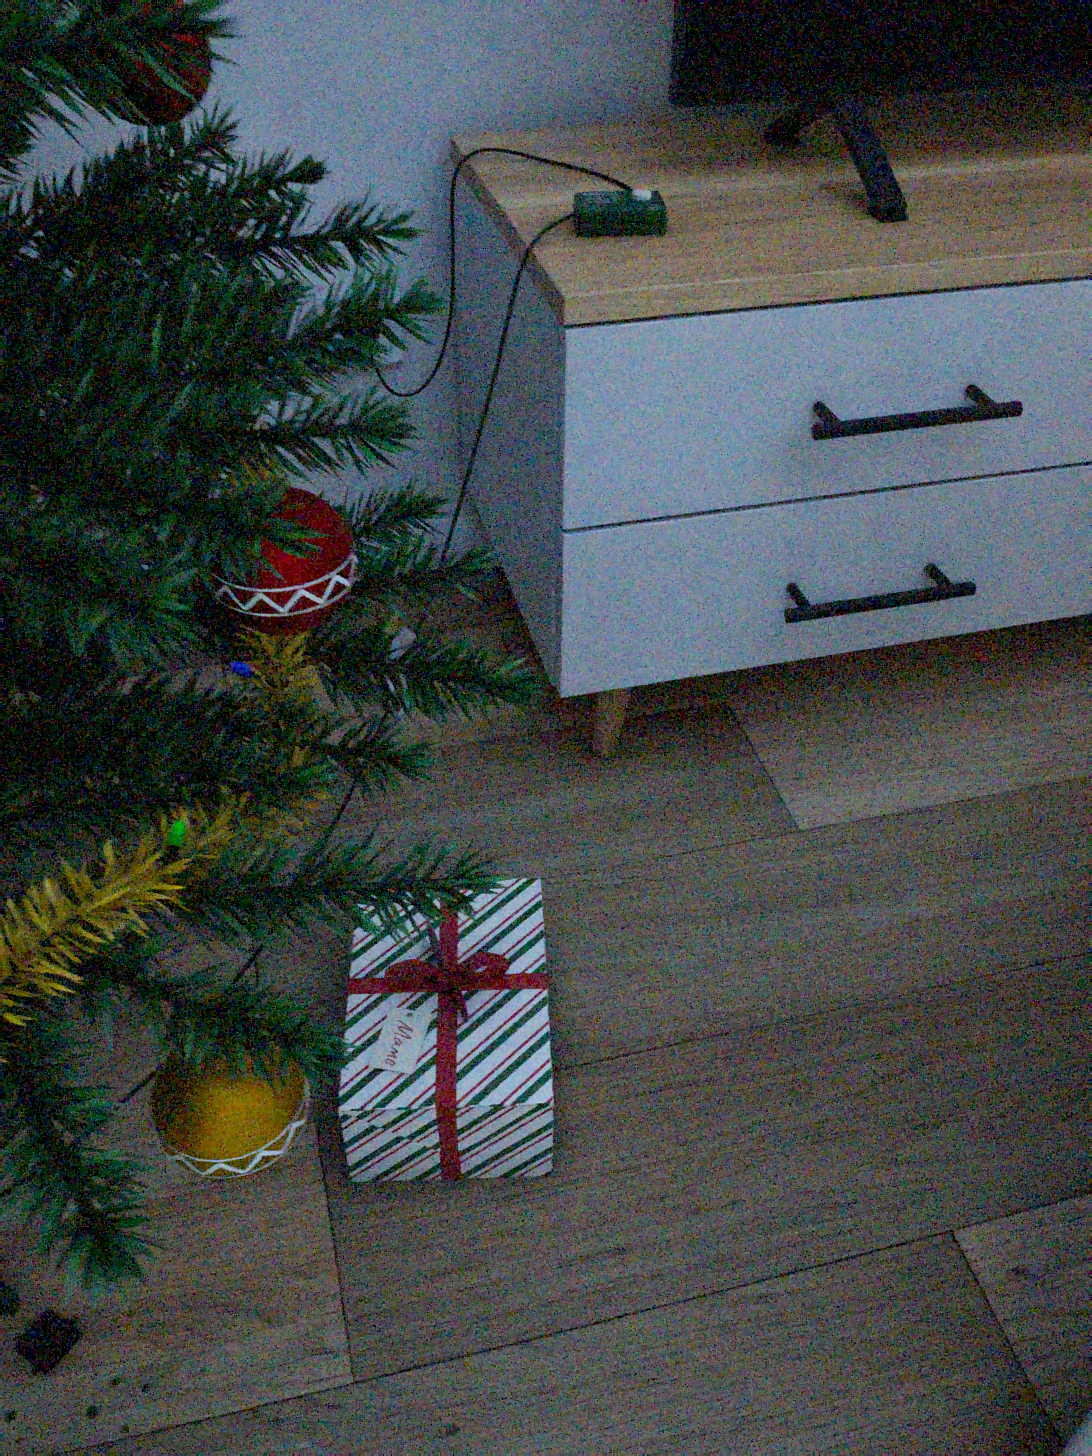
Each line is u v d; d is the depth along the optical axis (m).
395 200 1.198
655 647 1.071
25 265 0.640
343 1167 0.891
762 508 1.009
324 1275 0.830
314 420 0.461
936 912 1.072
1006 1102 0.930
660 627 1.059
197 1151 0.464
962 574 1.105
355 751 0.574
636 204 0.933
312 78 1.114
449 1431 0.756
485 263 1.086
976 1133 0.911
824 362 0.938
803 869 1.110
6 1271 0.830
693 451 0.959
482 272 1.104
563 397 0.907
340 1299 0.818
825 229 0.958
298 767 0.534
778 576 1.056
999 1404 0.767
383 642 0.610
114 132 1.101
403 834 1.143
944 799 1.178
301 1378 0.779
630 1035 0.977
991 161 1.095
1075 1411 0.763
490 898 0.964
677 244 0.931
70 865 0.484
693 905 1.078
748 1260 0.838
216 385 0.845
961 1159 0.895
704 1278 0.829
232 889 0.498
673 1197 0.873
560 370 0.903
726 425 0.952
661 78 1.187
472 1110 0.829
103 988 0.473
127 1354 0.790
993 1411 0.764
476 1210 0.866
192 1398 0.770
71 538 0.388
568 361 0.887
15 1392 0.771
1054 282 0.946
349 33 1.098
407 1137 0.846
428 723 1.262
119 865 1.113
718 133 1.154
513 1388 0.776
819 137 1.146
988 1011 0.993
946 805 1.172
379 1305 0.815
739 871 1.108
